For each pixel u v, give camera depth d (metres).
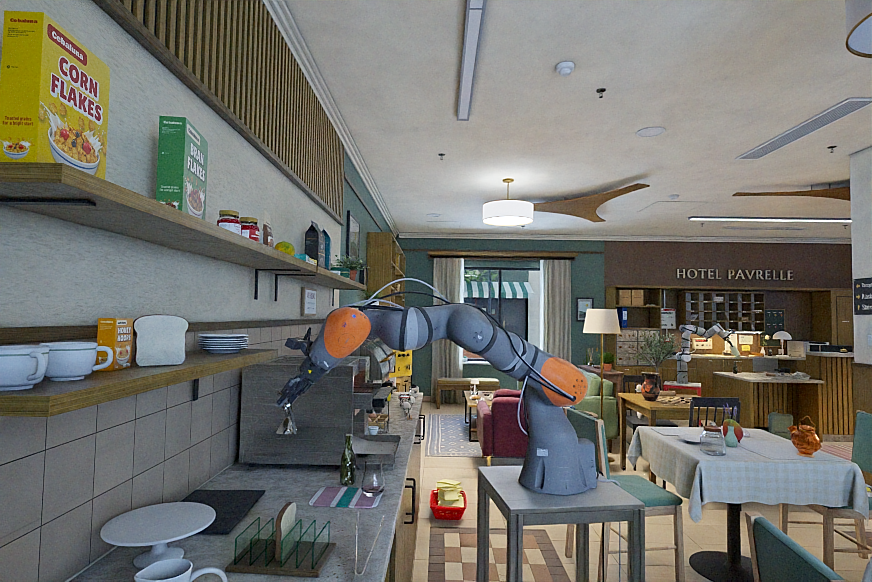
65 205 0.900
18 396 0.724
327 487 1.682
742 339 8.590
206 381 1.718
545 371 1.686
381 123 3.780
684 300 8.412
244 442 1.887
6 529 0.931
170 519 1.203
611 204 6.342
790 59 2.766
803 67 2.851
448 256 8.555
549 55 2.761
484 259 8.626
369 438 2.194
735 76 2.967
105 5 1.169
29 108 0.834
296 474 1.827
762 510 3.955
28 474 0.978
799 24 2.440
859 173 4.221
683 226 7.761
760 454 2.763
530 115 3.585
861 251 4.188
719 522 3.706
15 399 0.724
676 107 3.412
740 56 2.742
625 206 6.442
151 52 1.377
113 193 0.855
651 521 3.700
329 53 2.778
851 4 1.733
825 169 4.749
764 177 5.044
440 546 3.241
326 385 1.892
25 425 0.969
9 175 0.740
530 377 1.678
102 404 1.189
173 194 1.272
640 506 1.612
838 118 3.536
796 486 2.606
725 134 3.894
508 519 1.573
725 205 6.298
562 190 5.683
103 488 1.198
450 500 3.638
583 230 8.256
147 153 1.378
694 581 2.864
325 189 3.422
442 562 3.032
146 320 1.123
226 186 1.886
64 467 1.072
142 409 1.350
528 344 1.713
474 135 3.999
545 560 3.079
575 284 8.700
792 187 5.404
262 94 2.188
